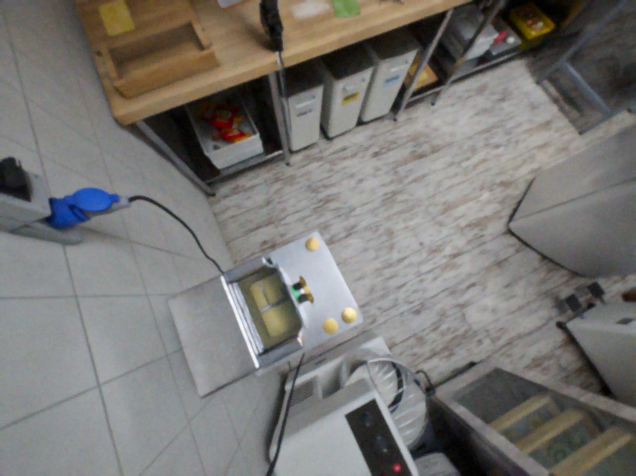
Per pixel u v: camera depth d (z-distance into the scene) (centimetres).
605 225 125.1
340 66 167.1
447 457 134.2
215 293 59.4
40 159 51.6
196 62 90.6
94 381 41.3
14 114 50.5
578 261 155.3
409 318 160.9
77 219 45.1
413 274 168.0
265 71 99.7
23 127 51.1
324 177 184.4
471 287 166.6
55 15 86.3
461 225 177.2
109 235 61.2
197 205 147.2
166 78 90.9
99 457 36.9
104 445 38.3
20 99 53.8
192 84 93.5
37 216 38.3
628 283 169.4
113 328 49.8
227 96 162.9
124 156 87.6
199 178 152.0
